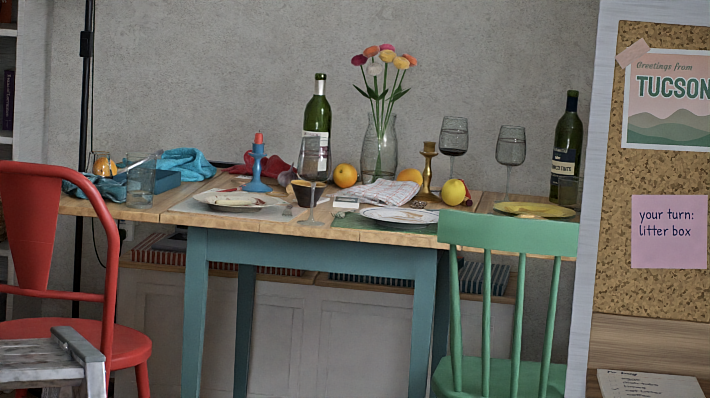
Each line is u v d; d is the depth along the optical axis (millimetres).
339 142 5318
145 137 5393
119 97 5385
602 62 1813
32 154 5279
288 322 5037
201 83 5345
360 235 4073
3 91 5413
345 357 5030
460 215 3739
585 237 1842
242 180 4682
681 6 1795
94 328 4241
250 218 4119
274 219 4125
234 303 5049
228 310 5055
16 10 5371
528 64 5210
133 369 5111
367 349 5019
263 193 4525
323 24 5271
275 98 5323
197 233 4171
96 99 5395
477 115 5252
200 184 4598
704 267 1817
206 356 5083
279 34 5293
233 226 4108
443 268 4781
